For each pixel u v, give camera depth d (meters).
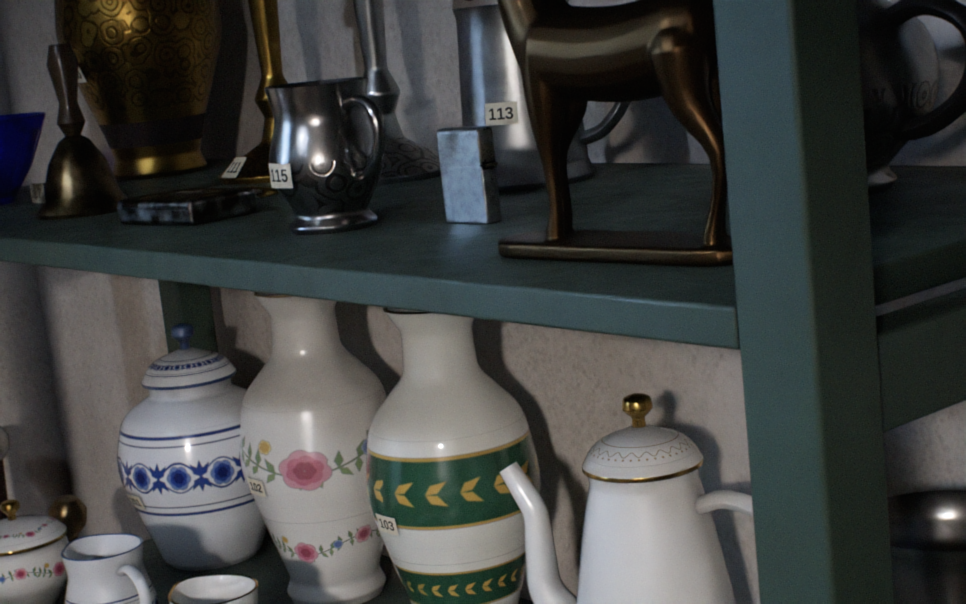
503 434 1.291
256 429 1.436
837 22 0.630
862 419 0.658
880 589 0.674
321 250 0.950
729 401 1.260
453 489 1.274
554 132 0.818
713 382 1.268
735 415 1.258
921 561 0.935
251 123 1.691
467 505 1.276
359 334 1.619
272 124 1.423
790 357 0.646
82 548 1.428
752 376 0.663
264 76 1.420
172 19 1.500
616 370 1.349
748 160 0.642
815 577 0.659
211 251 0.995
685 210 0.956
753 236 0.648
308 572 1.466
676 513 1.121
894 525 1.024
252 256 0.955
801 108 0.620
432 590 1.312
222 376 1.599
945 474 1.121
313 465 1.418
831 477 0.648
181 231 1.111
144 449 1.571
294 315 1.436
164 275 1.018
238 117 1.708
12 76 2.092
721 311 0.670
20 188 1.588
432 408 1.286
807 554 0.660
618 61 0.770
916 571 0.941
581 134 1.161
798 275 0.635
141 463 1.573
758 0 0.623
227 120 1.725
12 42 2.073
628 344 1.332
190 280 0.994
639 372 1.329
